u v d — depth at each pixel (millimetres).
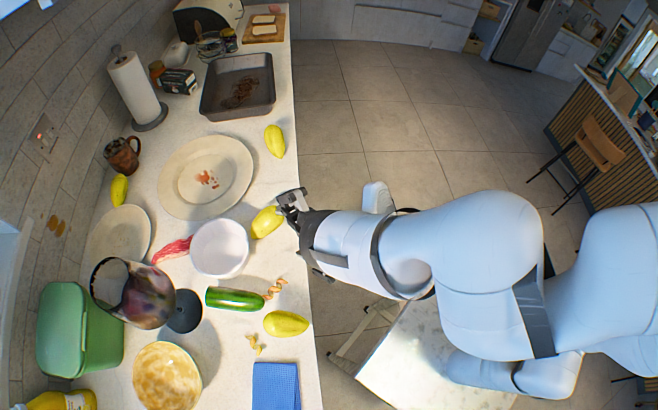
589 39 2474
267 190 645
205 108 732
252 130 740
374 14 2470
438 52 2885
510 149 2117
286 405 412
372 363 521
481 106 2391
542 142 2253
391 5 2374
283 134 739
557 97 2874
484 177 1910
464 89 2508
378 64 2555
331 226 254
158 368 409
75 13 392
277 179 663
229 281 530
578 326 86
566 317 97
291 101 813
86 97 518
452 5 2343
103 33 534
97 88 561
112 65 536
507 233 104
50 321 292
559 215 1802
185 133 723
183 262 539
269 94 820
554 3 1980
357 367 552
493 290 109
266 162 686
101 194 601
